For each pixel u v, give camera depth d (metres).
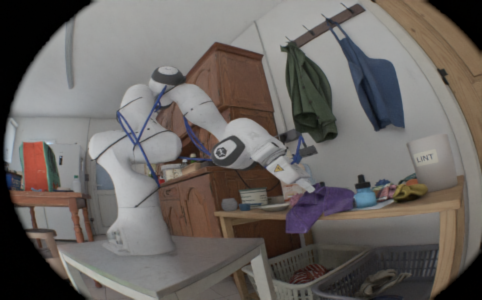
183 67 2.295
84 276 0.858
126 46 1.634
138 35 1.522
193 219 1.205
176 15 1.378
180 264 0.332
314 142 1.177
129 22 1.294
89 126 3.044
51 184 0.915
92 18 1.049
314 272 0.748
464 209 0.514
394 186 0.494
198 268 0.311
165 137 0.523
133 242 0.391
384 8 0.733
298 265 0.952
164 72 0.616
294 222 0.527
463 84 0.544
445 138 0.407
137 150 0.479
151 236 0.420
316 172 1.161
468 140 0.548
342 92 1.030
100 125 3.180
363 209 0.410
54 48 1.187
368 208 0.408
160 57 1.991
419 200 0.349
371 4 0.771
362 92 0.853
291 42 1.156
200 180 1.099
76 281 0.318
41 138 2.389
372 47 0.858
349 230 0.967
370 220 0.886
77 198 0.994
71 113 2.705
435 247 0.569
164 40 1.710
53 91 1.919
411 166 0.759
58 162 2.080
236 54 1.408
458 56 0.533
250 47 1.683
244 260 0.427
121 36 1.454
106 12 1.050
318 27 1.085
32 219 0.935
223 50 1.335
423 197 0.370
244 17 1.563
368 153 0.926
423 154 0.433
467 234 0.502
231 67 1.341
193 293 0.254
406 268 0.631
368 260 0.713
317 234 1.121
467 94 0.538
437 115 0.662
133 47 1.686
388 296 0.443
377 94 0.766
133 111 0.529
